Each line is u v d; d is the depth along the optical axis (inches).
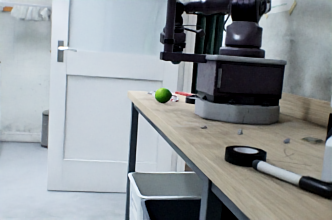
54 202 102.70
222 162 24.82
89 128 109.61
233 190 20.85
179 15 52.26
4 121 162.52
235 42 42.37
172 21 42.68
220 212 27.63
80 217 94.67
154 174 69.16
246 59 41.25
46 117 155.75
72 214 96.06
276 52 55.83
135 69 108.08
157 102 54.11
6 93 161.02
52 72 105.71
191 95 63.54
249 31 42.12
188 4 52.26
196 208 57.67
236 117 40.46
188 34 109.79
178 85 111.91
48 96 164.78
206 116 42.20
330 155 20.63
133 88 109.33
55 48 104.88
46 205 100.36
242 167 23.99
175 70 109.35
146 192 69.21
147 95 62.48
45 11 149.86
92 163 110.62
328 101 43.75
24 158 140.81
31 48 160.44
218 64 40.81
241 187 20.16
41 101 164.48
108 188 112.21
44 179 120.00
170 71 109.23
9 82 160.62
